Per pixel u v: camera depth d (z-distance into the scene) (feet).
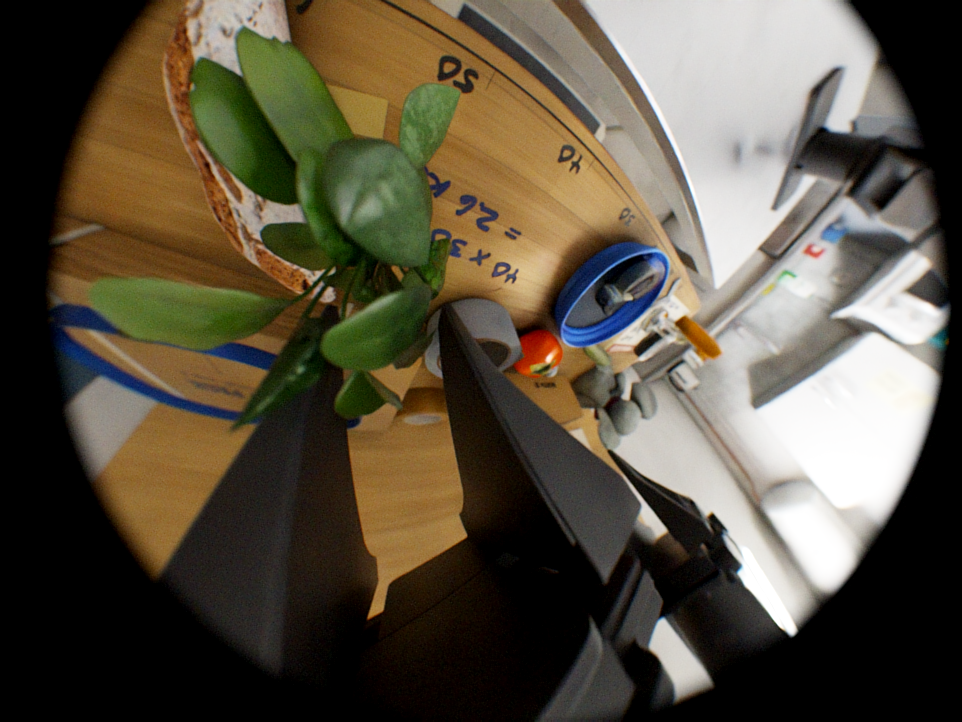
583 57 0.258
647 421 2.658
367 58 0.204
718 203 0.477
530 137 0.360
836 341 1.557
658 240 0.669
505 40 1.261
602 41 0.200
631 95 0.278
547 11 0.193
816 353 1.811
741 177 0.418
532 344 0.737
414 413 0.894
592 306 0.825
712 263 0.749
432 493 0.918
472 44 0.227
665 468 1.917
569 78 2.073
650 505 0.250
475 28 1.152
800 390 1.649
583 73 0.301
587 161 0.416
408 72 0.236
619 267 0.698
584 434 1.873
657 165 0.454
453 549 0.172
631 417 1.133
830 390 1.279
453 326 0.184
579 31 0.208
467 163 0.372
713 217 0.519
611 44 0.197
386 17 0.171
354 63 0.202
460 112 0.302
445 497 0.930
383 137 0.297
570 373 1.468
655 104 0.263
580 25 0.191
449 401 0.199
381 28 0.180
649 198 3.791
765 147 0.349
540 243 0.555
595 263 0.604
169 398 0.338
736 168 0.391
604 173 0.445
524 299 0.704
